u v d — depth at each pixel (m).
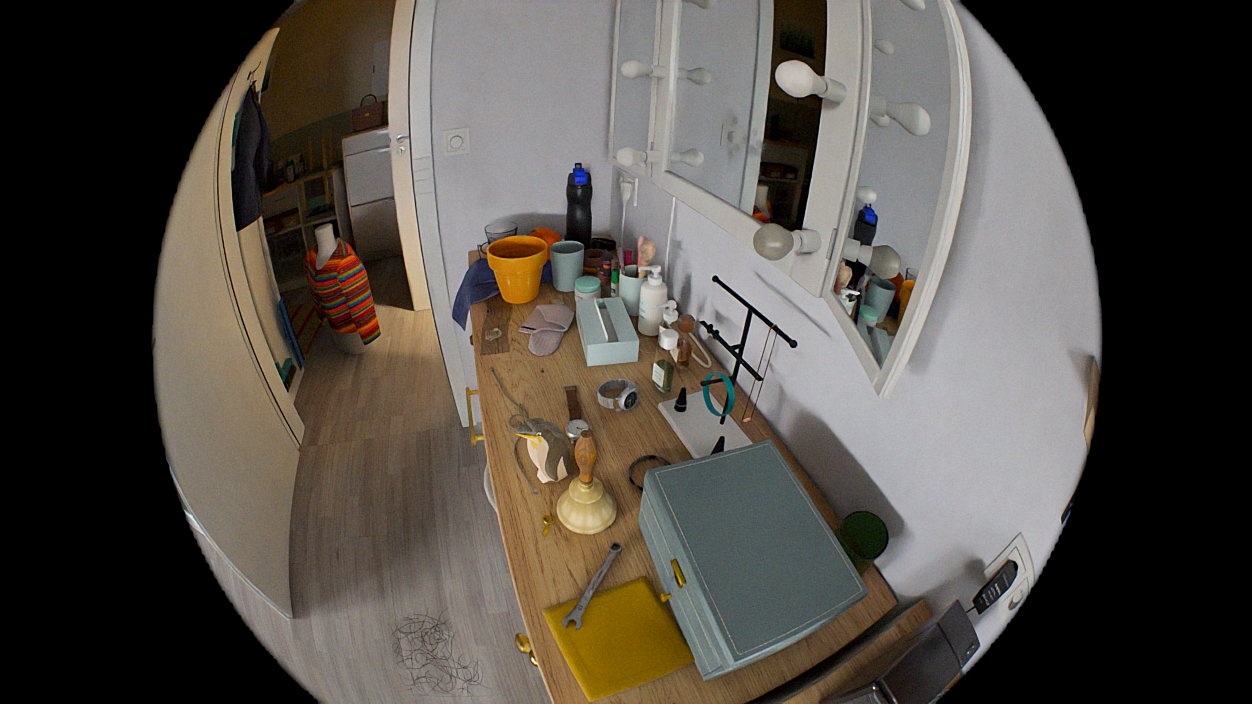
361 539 1.115
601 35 0.996
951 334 0.342
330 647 0.700
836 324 0.522
